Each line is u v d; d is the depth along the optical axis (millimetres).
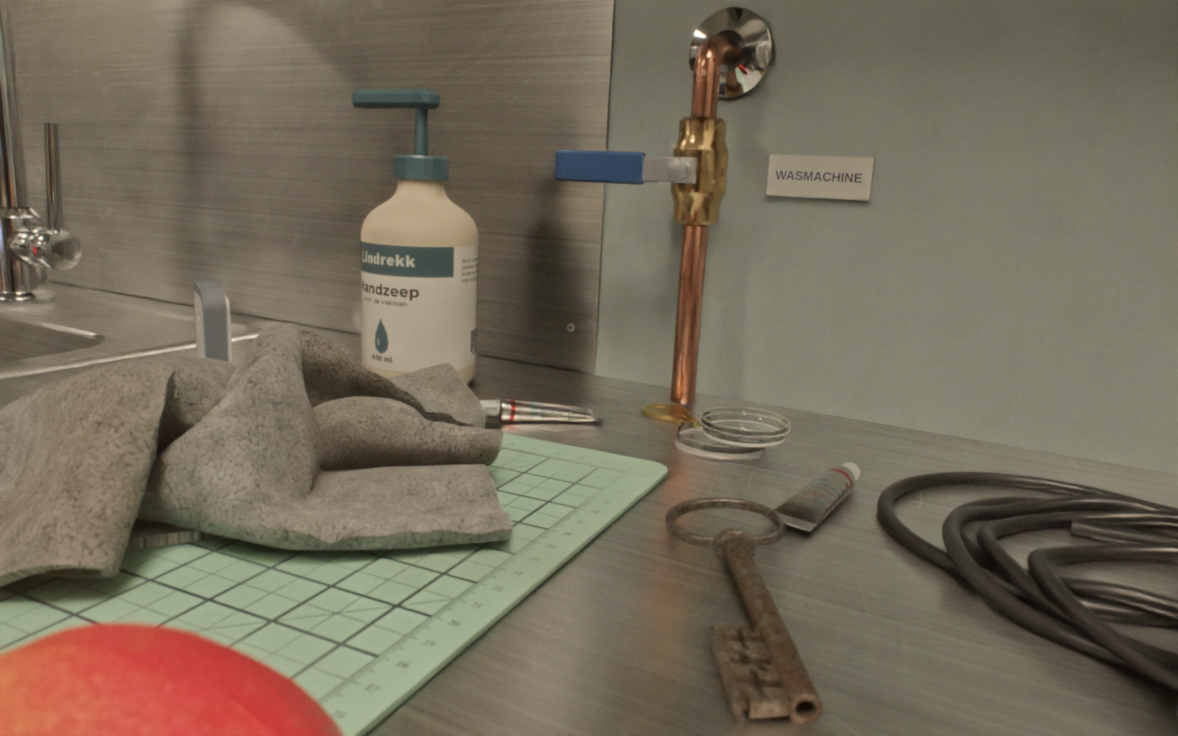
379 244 509
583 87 564
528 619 265
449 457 352
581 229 582
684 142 486
